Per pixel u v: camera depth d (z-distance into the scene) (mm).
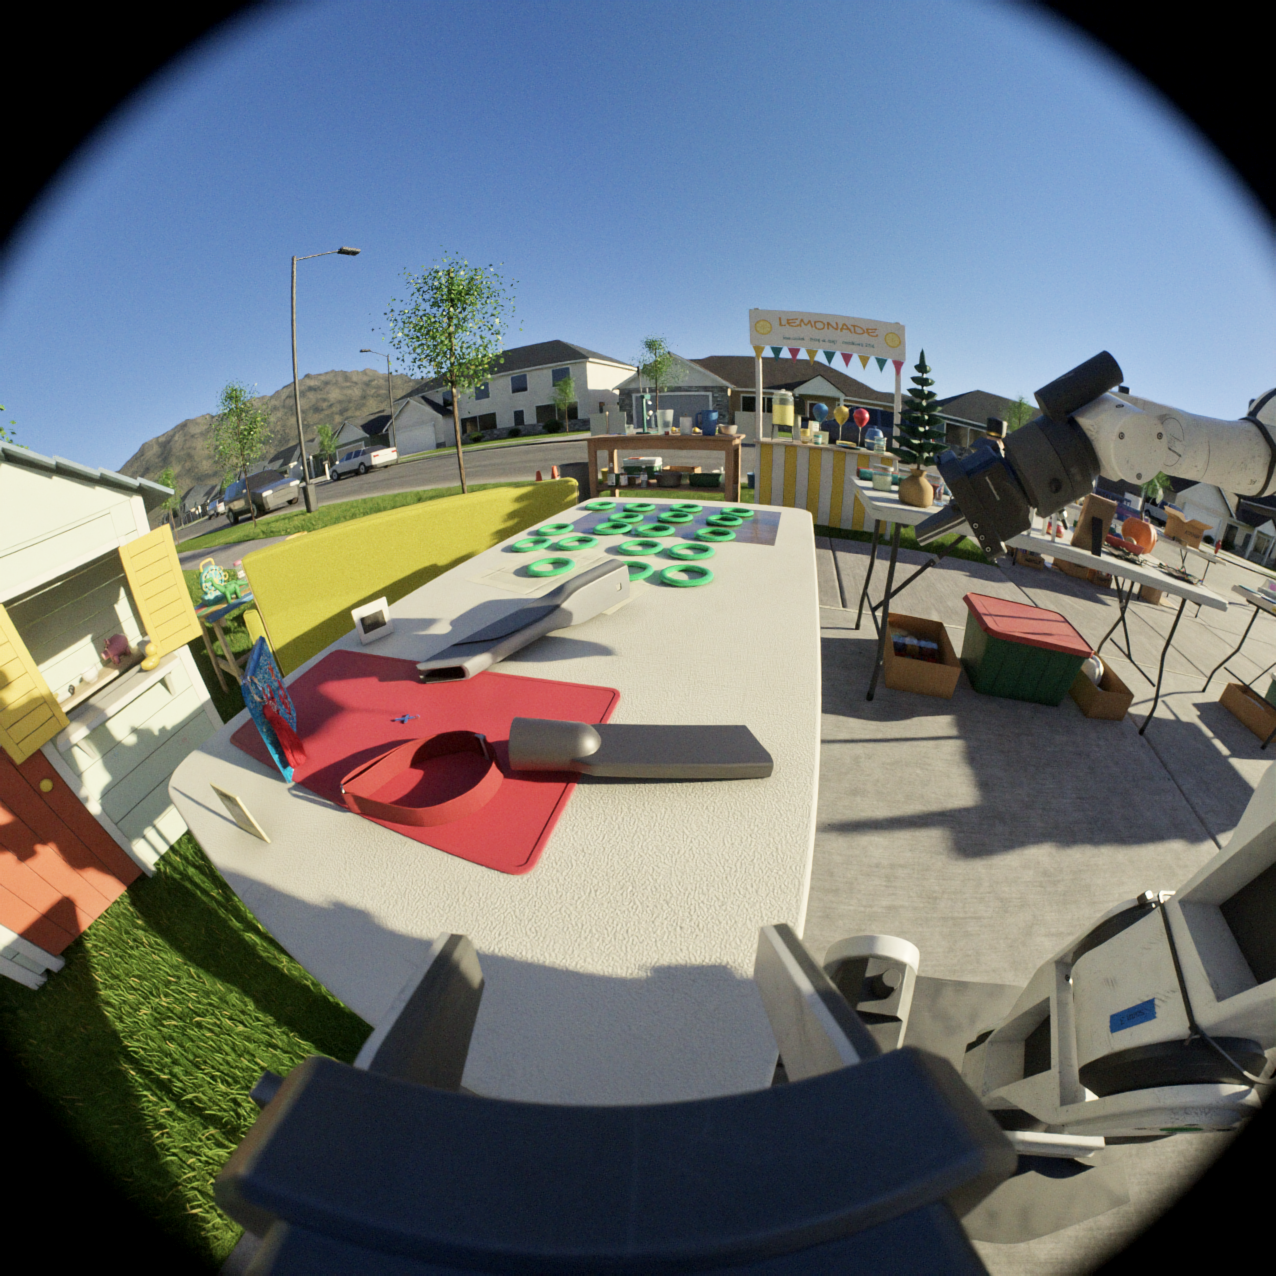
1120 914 190
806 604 565
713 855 255
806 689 402
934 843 991
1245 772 720
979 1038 343
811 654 456
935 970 675
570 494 1436
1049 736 1265
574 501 1457
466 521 1353
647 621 533
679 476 3968
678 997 176
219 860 208
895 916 829
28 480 322
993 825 992
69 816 467
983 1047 310
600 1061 145
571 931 211
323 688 420
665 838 269
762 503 3763
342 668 457
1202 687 1299
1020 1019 258
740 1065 140
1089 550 1003
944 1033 442
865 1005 509
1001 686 1490
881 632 1489
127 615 1081
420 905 217
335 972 165
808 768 314
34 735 381
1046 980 243
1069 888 721
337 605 1314
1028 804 1021
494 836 267
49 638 688
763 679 419
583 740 302
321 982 157
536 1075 136
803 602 571
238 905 755
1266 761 704
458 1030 71
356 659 475
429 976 75
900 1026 469
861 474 1668
